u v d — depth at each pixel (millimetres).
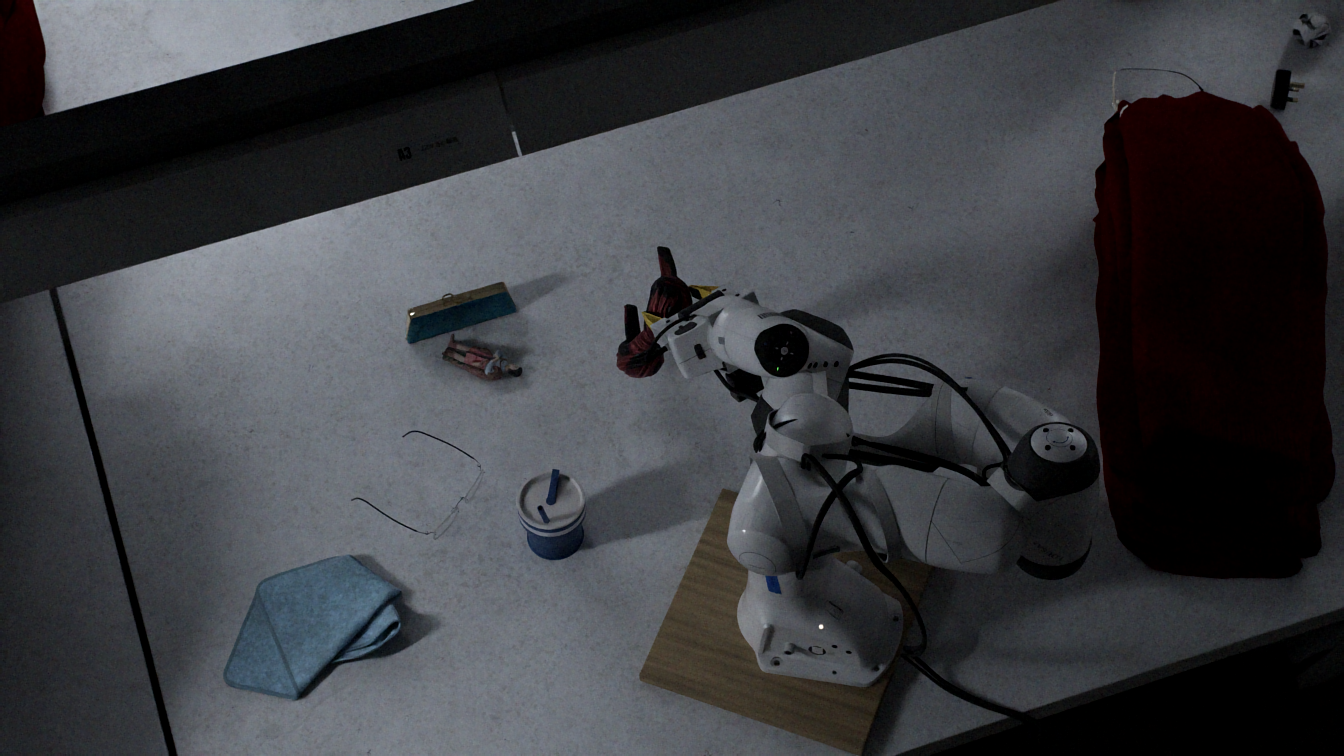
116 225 2608
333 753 3452
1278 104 4021
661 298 3622
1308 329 3584
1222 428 3486
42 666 3543
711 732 3452
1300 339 3573
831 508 3177
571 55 2688
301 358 3828
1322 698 4370
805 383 3385
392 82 2642
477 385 3790
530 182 4010
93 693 3516
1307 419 3535
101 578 3620
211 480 3708
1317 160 3987
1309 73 4089
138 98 2614
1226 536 3516
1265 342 3548
